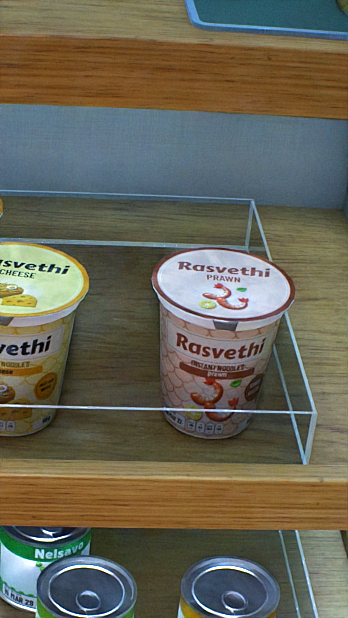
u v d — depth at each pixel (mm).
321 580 1301
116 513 1029
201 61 844
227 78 851
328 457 1064
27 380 1018
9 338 993
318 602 1279
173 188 1344
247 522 1040
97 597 1157
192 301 1004
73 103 855
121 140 1314
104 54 838
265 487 1024
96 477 1011
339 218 1349
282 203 1359
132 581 1170
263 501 1031
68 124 1302
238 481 1019
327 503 1035
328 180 1347
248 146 1324
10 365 1008
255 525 1042
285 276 1039
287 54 844
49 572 1177
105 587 1168
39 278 1014
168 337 1029
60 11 893
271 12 909
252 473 1024
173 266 1039
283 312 1018
